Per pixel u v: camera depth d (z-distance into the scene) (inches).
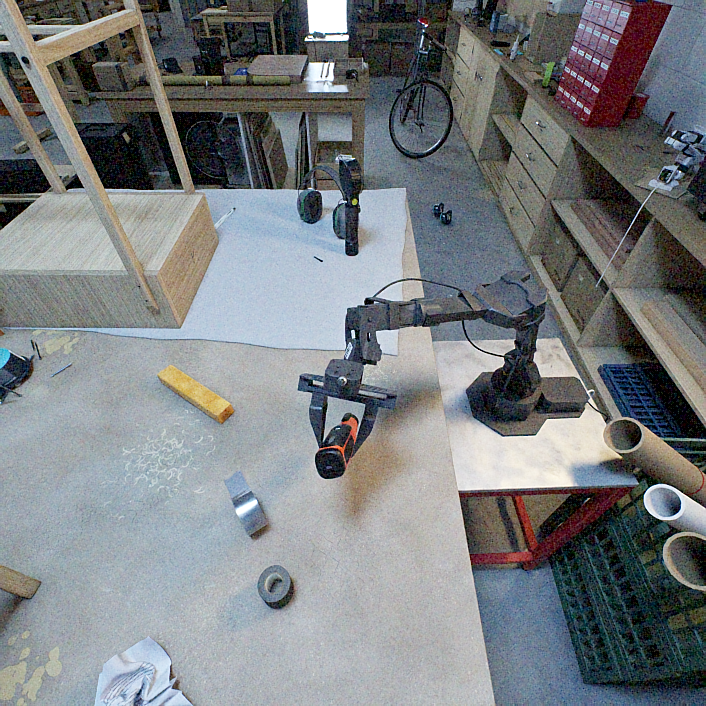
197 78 103.03
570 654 50.79
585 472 36.34
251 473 30.39
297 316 42.42
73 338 40.43
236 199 60.33
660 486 31.54
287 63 112.82
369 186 142.07
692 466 36.06
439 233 120.25
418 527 27.62
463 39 169.28
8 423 33.54
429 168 152.39
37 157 44.17
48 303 38.82
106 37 30.74
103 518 28.12
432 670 22.32
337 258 49.79
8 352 35.67
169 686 21.30
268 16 200.24
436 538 27.12
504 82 128.85
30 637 23.43
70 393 35.67
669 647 35.62
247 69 108.26
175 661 22.64
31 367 37.79
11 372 35.43
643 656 39.29
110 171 103.19
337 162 125.65
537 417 40.00
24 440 32.42
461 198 135.58
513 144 117.04
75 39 27.37
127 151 102.83
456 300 26.91
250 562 26.14
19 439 32.48
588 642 51.38
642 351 81.01
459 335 90.34
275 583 25.30
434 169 151.75
